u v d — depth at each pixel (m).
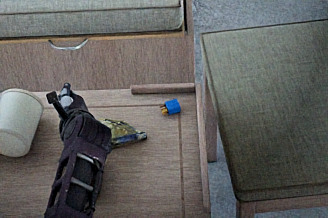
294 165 1.352
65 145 1.131
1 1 1.858
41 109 1.397
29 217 1.275
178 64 1.929
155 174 1.313
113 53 1.914
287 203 1.374
